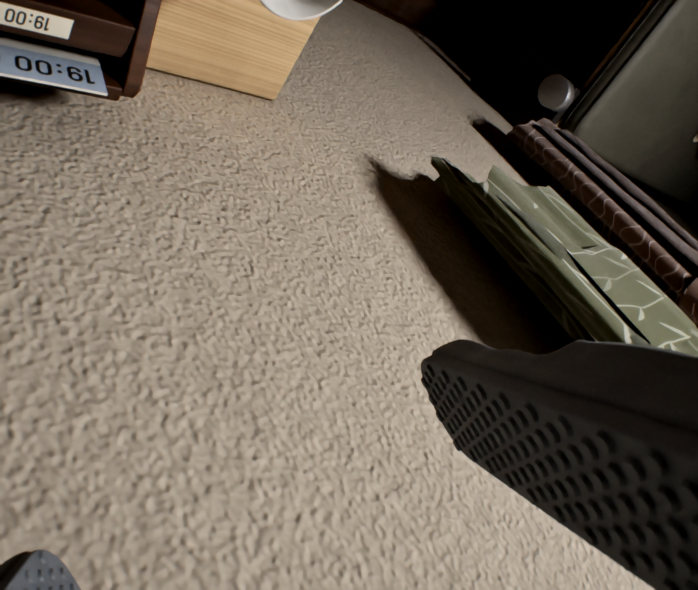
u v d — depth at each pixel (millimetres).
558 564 293
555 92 1079
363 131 620
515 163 932
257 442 248
